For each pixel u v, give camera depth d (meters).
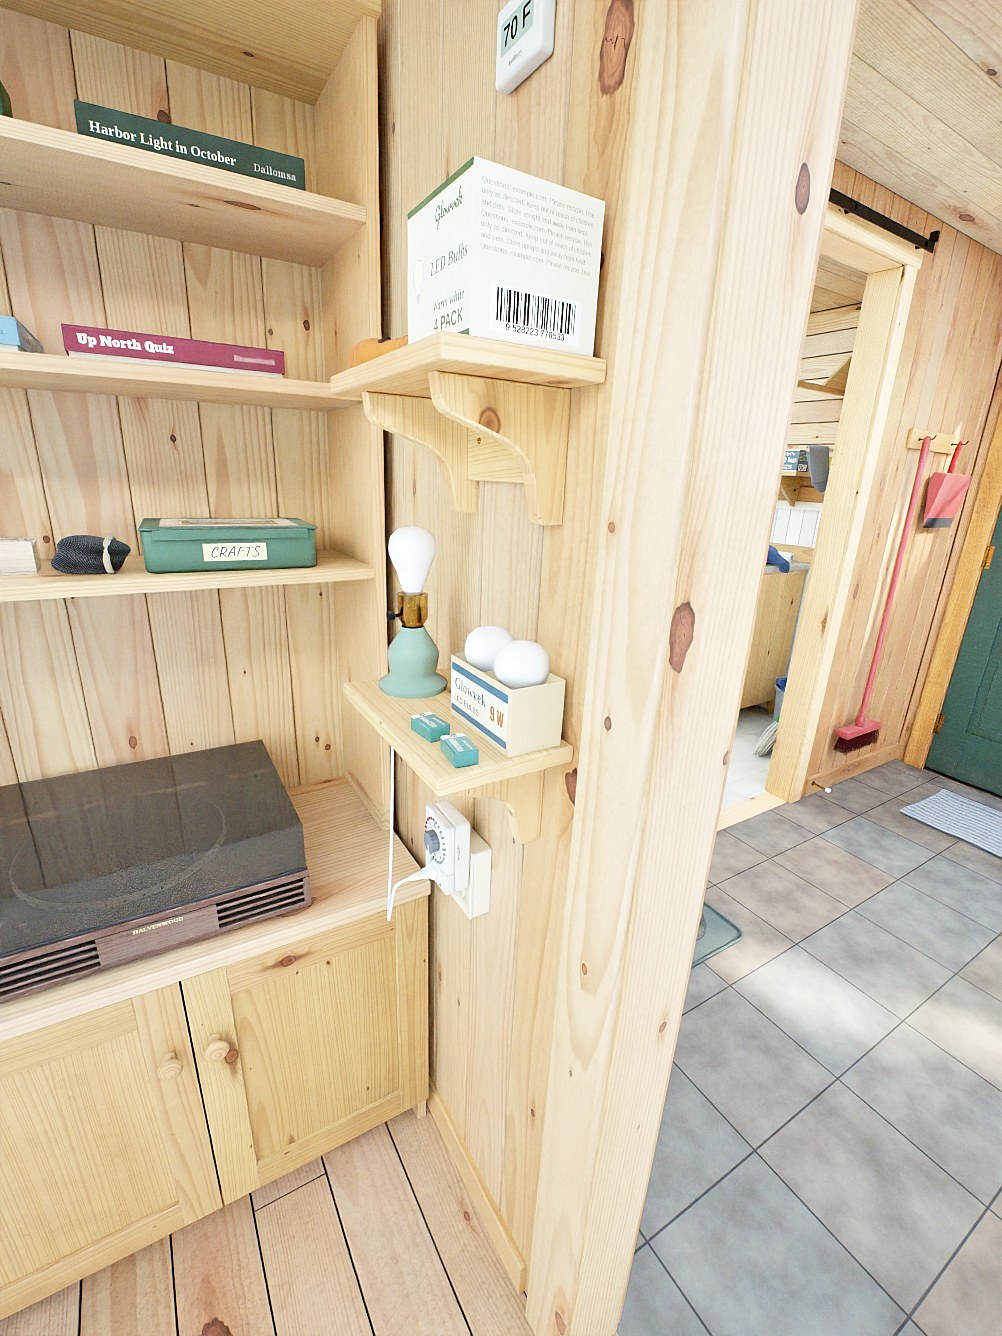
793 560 3.288
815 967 1.647
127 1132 0.862
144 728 1.102
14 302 0.840
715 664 0.529
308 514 1.144
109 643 1.031
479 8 0.604
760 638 3.208
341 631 1.213
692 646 0.505
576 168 0.516
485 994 0.929
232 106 0.901
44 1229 0.836
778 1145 1.189
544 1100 0.803
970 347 2.236
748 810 2.437
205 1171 0.948
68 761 1.051
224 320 0.980
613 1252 0.807
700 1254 1.011
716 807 0.600
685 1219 1.061
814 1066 1.359
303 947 0.920
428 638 0.760
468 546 0.781
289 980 0.933
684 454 0.444
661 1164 1.150
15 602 0.944
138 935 0.796
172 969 0.813
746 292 0.421
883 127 1.438
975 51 1.161
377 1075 1.100
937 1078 1.336
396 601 1.035
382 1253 0.997
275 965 0.903
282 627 1.181
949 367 2.198
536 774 0.686
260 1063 0.951
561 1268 0.792
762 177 0.399
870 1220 1.065
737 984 1.582
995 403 2.428
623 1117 0.698
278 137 0.943
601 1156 0.699
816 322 3.015
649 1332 0.911
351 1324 0.907
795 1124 1.231
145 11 0.753
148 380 0.755
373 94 0.785
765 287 0.429
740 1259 1.005
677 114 0.402
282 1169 1.035
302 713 1.256
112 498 0.972
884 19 1.097
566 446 0.577
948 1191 1.112
